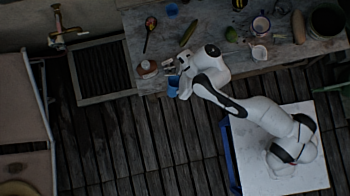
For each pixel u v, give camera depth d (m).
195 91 2.164
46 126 3.281
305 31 2.774
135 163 3.646
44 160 3.363
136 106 3.684
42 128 3.296
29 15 2.929
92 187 3.633
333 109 3.673
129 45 2.852
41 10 2.892
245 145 2.827
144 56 2.846
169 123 3.672
